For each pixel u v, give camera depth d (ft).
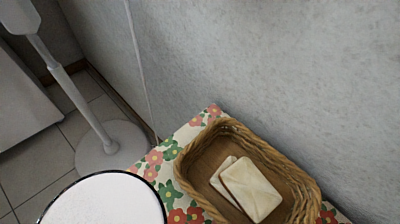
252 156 1.219
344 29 0.660
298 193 1.109
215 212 0.913
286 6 0.753
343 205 1.141
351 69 0.712
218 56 1.192
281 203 1.093
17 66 2.474
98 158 3.416
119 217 0.454
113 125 3.791
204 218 1.050
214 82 1.375
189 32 1.263
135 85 2.817
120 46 2.347
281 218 1.053
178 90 1.874
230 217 1.032
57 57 4.014
